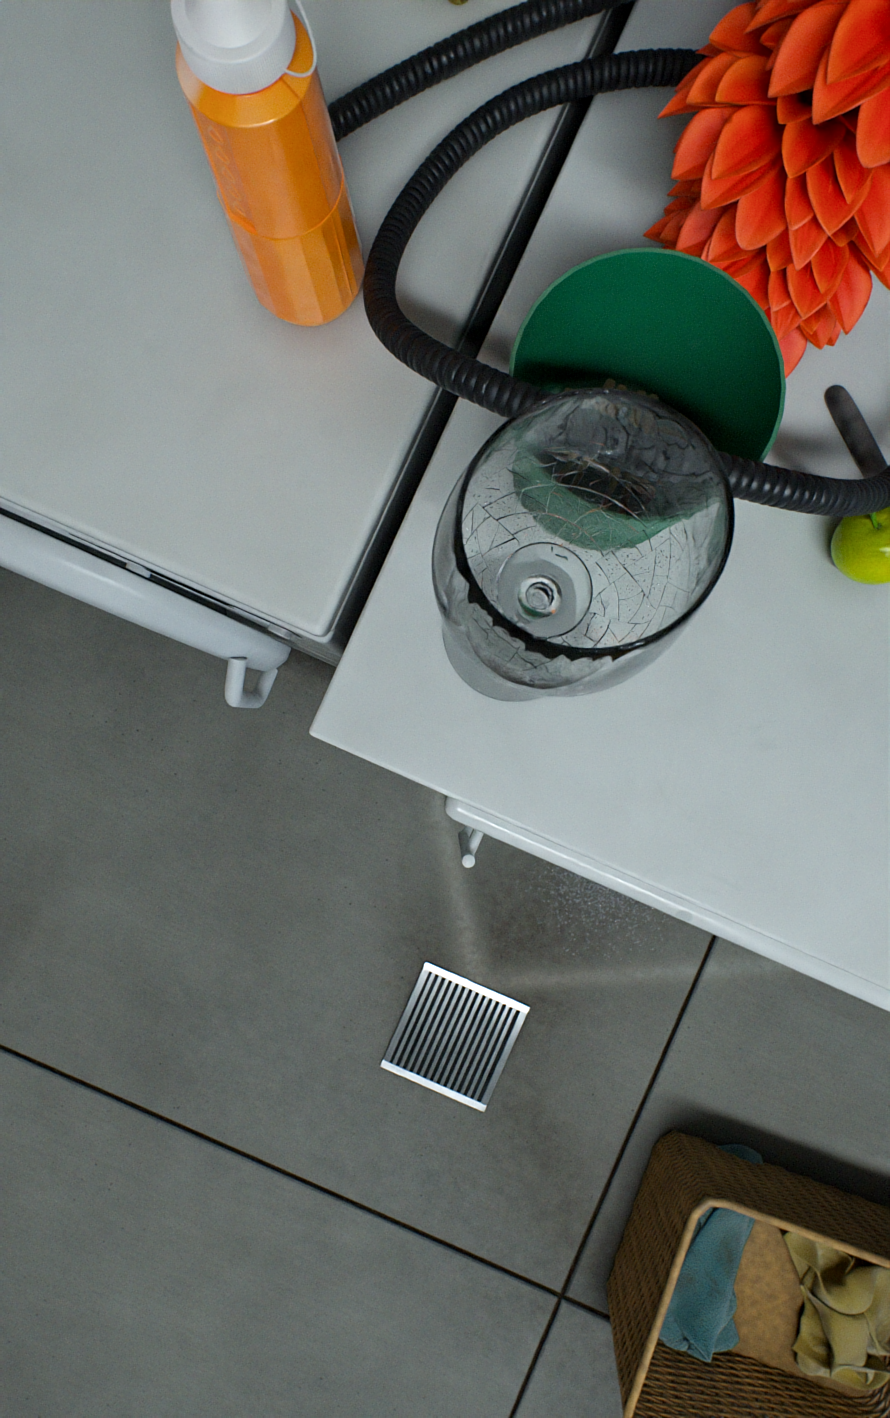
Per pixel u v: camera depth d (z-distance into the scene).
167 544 0.416
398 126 0.424
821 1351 1.267
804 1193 1.227
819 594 0.419
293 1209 1.310
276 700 1.333
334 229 0.350
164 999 1.318
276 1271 1.307
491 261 0.426
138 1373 1.301
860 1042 1.328
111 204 0.421
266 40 0.260
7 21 0.423
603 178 0.424
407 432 0.420
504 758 0.415
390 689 0.415
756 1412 1.201
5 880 1.320
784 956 0.584
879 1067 1.327
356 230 0.381
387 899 1.326
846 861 0.415
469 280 0.422
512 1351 1.308
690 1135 1.321
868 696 0.418
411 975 1.323
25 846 1.322
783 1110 1.323
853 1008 1.329
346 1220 1.311
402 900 1.326
